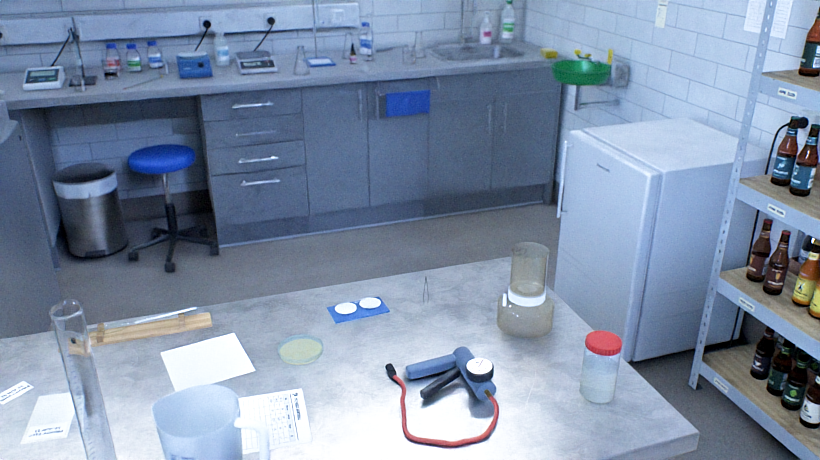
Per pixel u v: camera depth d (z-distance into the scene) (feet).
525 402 4.186
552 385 4.332
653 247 8.624
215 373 4.447
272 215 12.552
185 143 13.456
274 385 4.337
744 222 8.946
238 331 4.880
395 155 12.847
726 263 9.140
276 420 4.044
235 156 11.910
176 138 13.365
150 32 12.313
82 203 11.859
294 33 13.281
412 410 4.123
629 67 11.528
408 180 13.137
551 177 14.135
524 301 4.732
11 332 8.965
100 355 4.627
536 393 4.262
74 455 3.795
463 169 13.417
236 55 12.424
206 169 13.302
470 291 5.371
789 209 7.181
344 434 3.939
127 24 12.147
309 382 4.364
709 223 8.759
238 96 11.525
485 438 3.907
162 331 4.835
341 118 12.237
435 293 5.345
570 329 4.894
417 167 13.088
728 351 8.961
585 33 12.598
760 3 8.830
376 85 12.199
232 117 11.631
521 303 4.746
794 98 6.933
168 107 13.092
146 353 4.646
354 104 12.210
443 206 13.854
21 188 9.472
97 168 12.110
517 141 13.549
